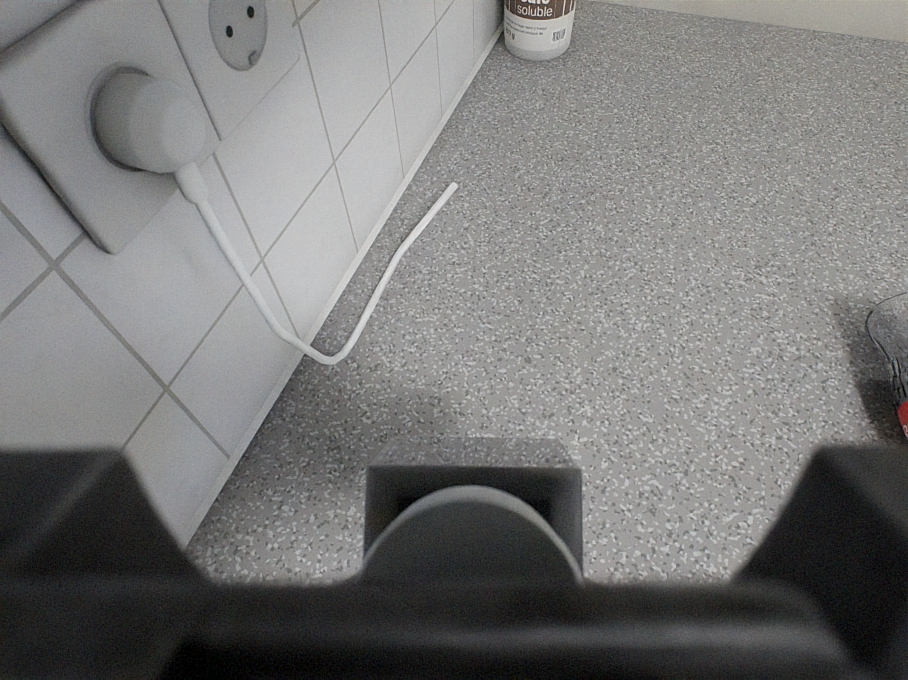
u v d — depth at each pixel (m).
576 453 0.391
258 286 0.370
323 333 0.457
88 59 0.212
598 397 0.414
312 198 0.403
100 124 0.221
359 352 0.445
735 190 0.529
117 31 0.220
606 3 0.730
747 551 0.351
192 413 0.342
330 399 0.423
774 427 0.396
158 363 0.304
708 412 0.404
